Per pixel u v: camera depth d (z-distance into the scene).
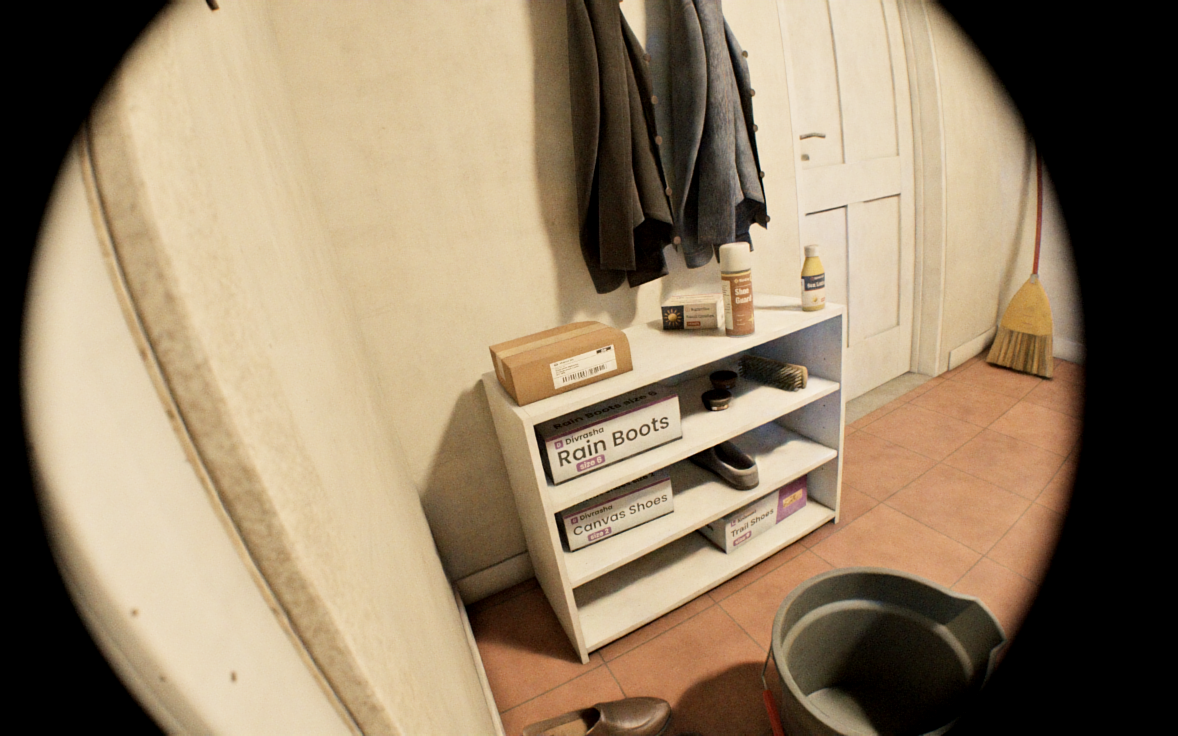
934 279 1.716
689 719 0.830
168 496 0.105
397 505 0.599
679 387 1.248
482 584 1.227
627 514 1.026
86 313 0.089
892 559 1.060
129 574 0.083
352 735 0.166
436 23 0.872
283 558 0.140
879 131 1.544
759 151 1.226
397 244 0.956
